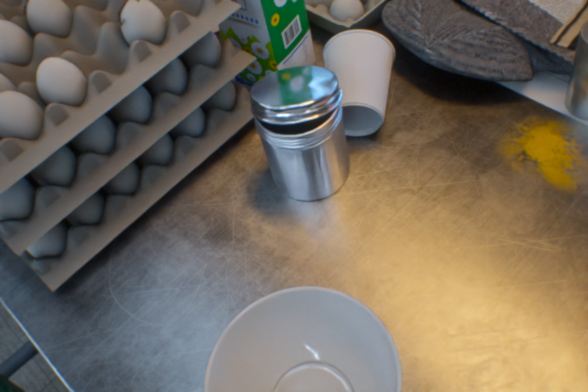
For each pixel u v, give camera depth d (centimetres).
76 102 57.3
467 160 65.8
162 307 61.5
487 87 71.4
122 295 63.1
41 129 56.1
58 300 64.0
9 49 60.9
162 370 57.6
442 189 64.2
